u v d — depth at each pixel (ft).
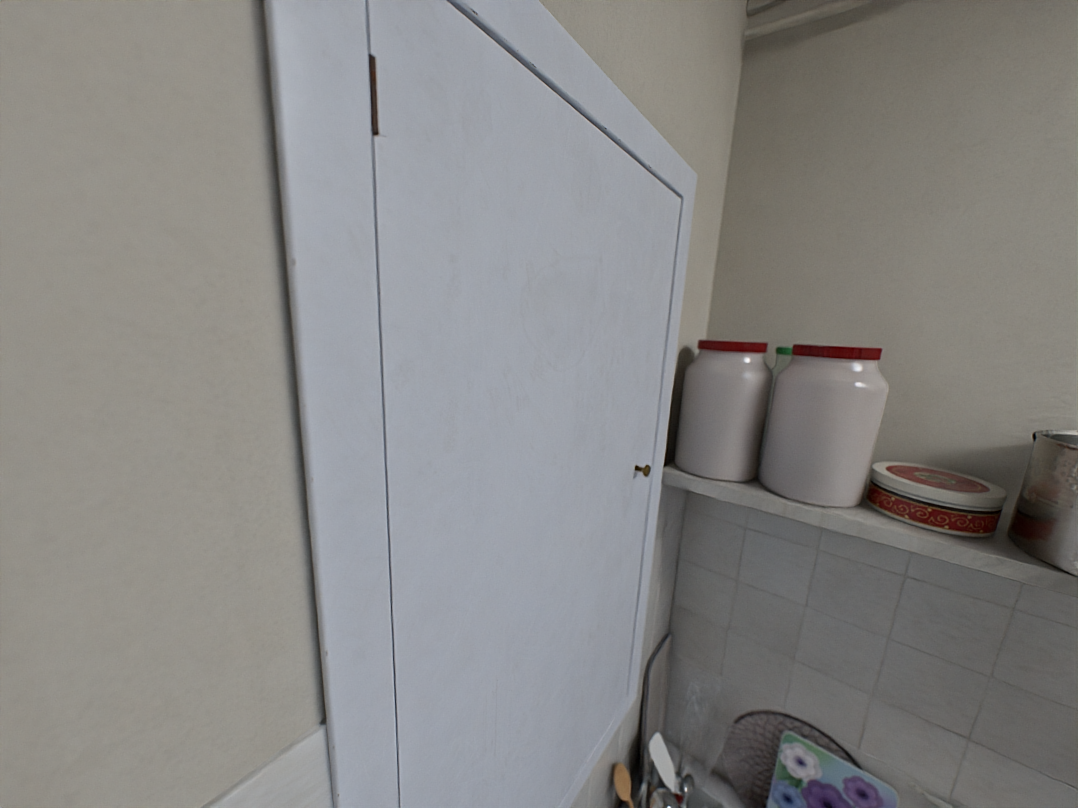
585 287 1.659
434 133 0.996
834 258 2.735
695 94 2.342
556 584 1.884
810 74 2.676
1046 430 2.049
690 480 2.729
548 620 1.880
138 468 0.703
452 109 1.025
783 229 2.890
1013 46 2.144
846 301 2.728
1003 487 2.396
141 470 0.707
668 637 3.744
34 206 0.571
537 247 1.377
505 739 1.749
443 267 1.084
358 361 0.925
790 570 3.158
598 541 2.181
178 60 0.660
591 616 2.275
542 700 1.967
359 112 0.837
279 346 0.846
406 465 1.095
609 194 1.687
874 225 2.586
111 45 0.602
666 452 3.010
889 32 2.422
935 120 2.357
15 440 0.592
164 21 0.641
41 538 0.628
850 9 2.513
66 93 0.577
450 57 0.997
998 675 2.508
